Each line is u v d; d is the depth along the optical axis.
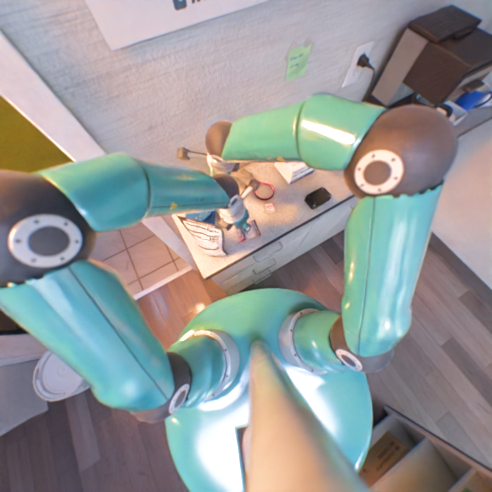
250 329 0.548
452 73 0.577
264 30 0.466
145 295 1.526
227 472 0.445
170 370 0.313
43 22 0.306
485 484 0.728
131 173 0.199
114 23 0.340
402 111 0.174
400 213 0.192
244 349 0.530
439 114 0.168
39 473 1.169
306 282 1.546
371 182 0.191
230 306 0.574
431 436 0.931
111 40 0.354
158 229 0.852
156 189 0.224
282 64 0.555
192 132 0.583
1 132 1.072
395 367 1.337
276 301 0.576
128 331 0.226
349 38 0.596
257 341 0.486
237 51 0.472
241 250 0.691
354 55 0.653
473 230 1.335
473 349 1.369
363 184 0.197
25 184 0.141
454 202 1.352
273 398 0.133
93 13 0.320
